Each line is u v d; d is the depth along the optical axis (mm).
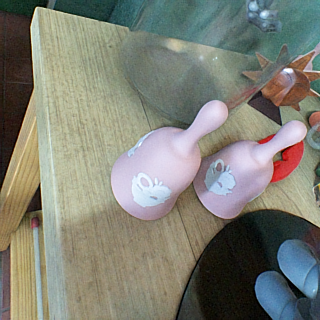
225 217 248
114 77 299
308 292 106
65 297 156
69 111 240
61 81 258
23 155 418
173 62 383
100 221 193
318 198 339
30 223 692
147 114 288
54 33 296
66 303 154
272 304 123
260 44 728
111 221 197
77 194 197
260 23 511
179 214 229
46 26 297
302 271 110
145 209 204
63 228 178
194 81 379
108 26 359
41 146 226
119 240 191
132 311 168
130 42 361
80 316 154
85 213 191
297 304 118
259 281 132
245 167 225
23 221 687
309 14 628
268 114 417
